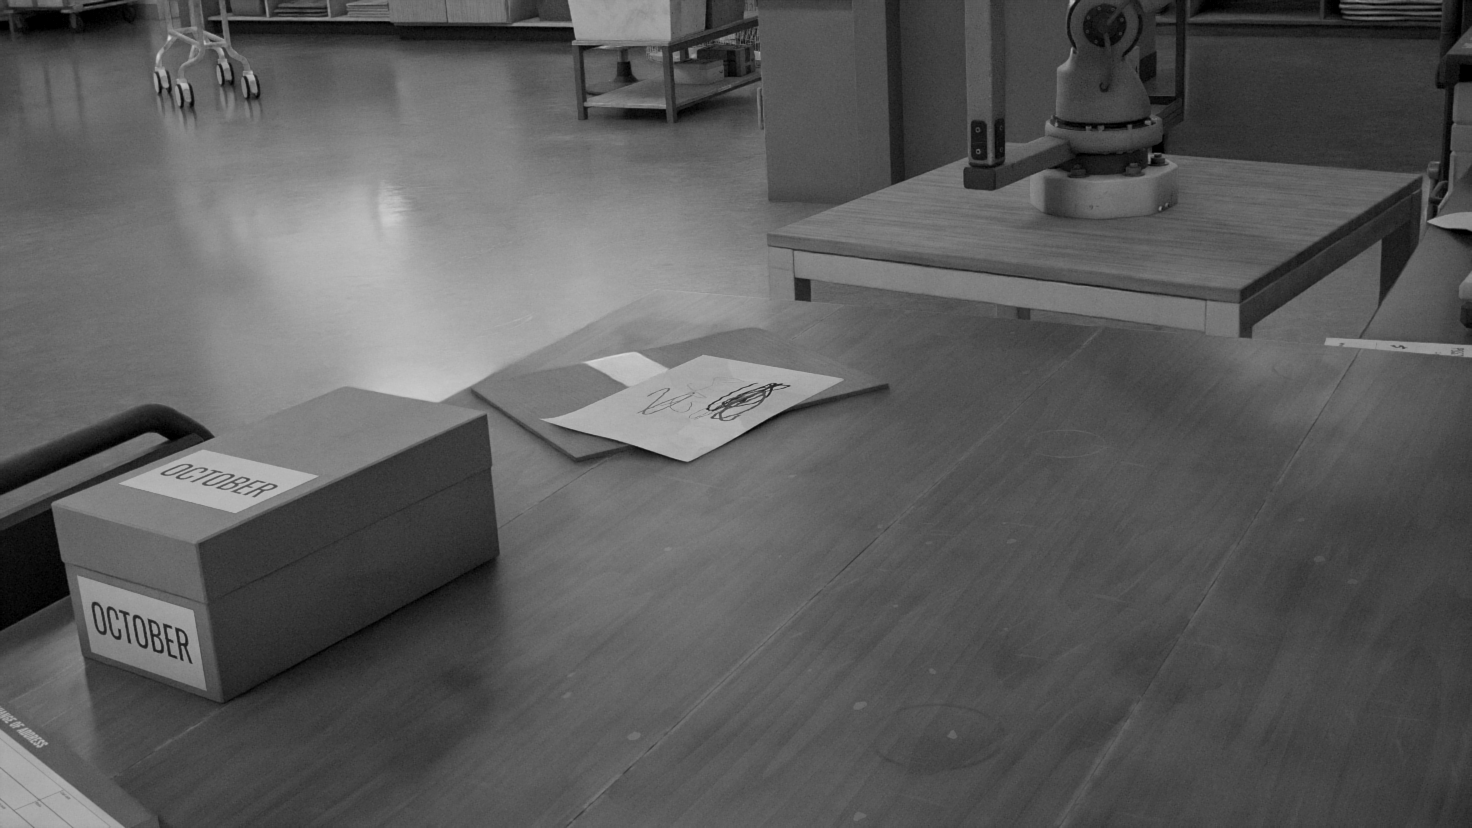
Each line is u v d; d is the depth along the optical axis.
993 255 2.047
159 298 5.071
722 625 1.114
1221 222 2.131
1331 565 1.144
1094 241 2.081
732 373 1.567
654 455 1.400
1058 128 2.198
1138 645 1.057
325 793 0.952
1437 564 1.136
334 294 5.002
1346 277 4.599
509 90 8.180
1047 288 2.002
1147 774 0.924
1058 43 5.017
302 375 4.316
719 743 0.979
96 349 4.626
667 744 0.981
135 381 4.347
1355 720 0.962
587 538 1.254
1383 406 1.410
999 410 1.452
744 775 0.946
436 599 1.173
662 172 6.289
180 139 7.484
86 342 4.693
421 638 1.120
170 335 4.709
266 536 1.060
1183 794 0.904
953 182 2.412
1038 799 0.908
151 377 4.371
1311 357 1.532
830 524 1.253
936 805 0.908
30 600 1.263
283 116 7.874
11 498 3.647
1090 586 1.136
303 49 9.952
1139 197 2.173
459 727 1.011
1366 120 6.470
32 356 4.600
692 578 1.182
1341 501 1.239
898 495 1.295
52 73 9.660
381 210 5.976
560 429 1.457
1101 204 2.170
